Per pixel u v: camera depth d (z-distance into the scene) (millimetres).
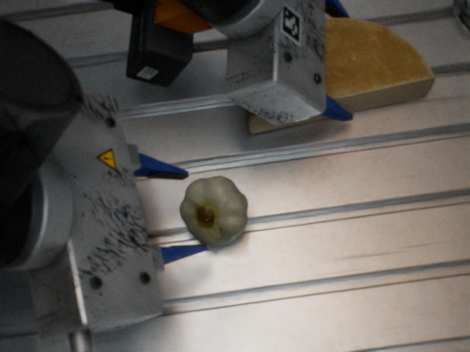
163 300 430
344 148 473
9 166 236
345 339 417
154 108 482
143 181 458
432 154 456
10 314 430
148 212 450
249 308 425
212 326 423
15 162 236
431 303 422
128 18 503
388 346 415
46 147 242
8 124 220
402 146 459
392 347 415
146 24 396
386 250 435
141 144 467
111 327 331
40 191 292
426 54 482
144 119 474
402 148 458
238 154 462
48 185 292
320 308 424
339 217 456
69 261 301
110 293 310
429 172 452
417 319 419
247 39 376
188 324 424
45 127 229
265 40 366
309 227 442
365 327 419
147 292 328
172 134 469
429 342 415
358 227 441
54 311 307
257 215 446
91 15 505
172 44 397
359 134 463
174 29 401
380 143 473
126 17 503
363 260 433
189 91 480
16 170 240
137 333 423
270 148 462
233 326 422
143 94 480
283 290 440
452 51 482
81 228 311
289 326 421
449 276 428
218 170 458
